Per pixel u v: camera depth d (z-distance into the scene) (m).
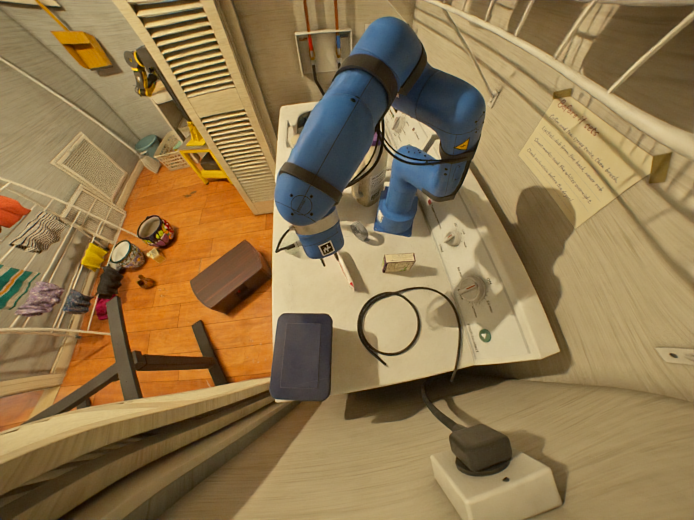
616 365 0.319
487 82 0.547
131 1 0.551
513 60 0.433
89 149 1.555
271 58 0.922
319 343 0.446
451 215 0.600
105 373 0.679
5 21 1.186
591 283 0.371
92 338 1.347
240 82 0.896
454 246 0.586
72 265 1.389
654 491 0.146
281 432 0.562
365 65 0.205
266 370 1.307
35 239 0.985
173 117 1.781
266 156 1.324
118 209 1.818
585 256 0.379
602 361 0.348
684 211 0.218
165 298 1.513
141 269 1.624
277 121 1.248
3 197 0.904
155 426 0.281
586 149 0.331
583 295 0.392
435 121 0.278
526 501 0.151
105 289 1.312
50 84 1.305
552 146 0.406
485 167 0.658
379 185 0.675
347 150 0.218
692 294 0.221
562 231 0.429
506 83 0.481
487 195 0.677
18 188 1.115
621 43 0.243
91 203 1.552
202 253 1.690
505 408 0.425
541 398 0.409
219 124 1.067
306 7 0.728
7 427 1.077
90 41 1.265
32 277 0.956
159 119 2.058
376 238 0.683
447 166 0.341
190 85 0.859
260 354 1.350
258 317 1.460
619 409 0.253
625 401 0.267
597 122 0.296
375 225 0.699
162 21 0.609
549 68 0.352
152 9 0.578
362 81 0.219
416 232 0.693
